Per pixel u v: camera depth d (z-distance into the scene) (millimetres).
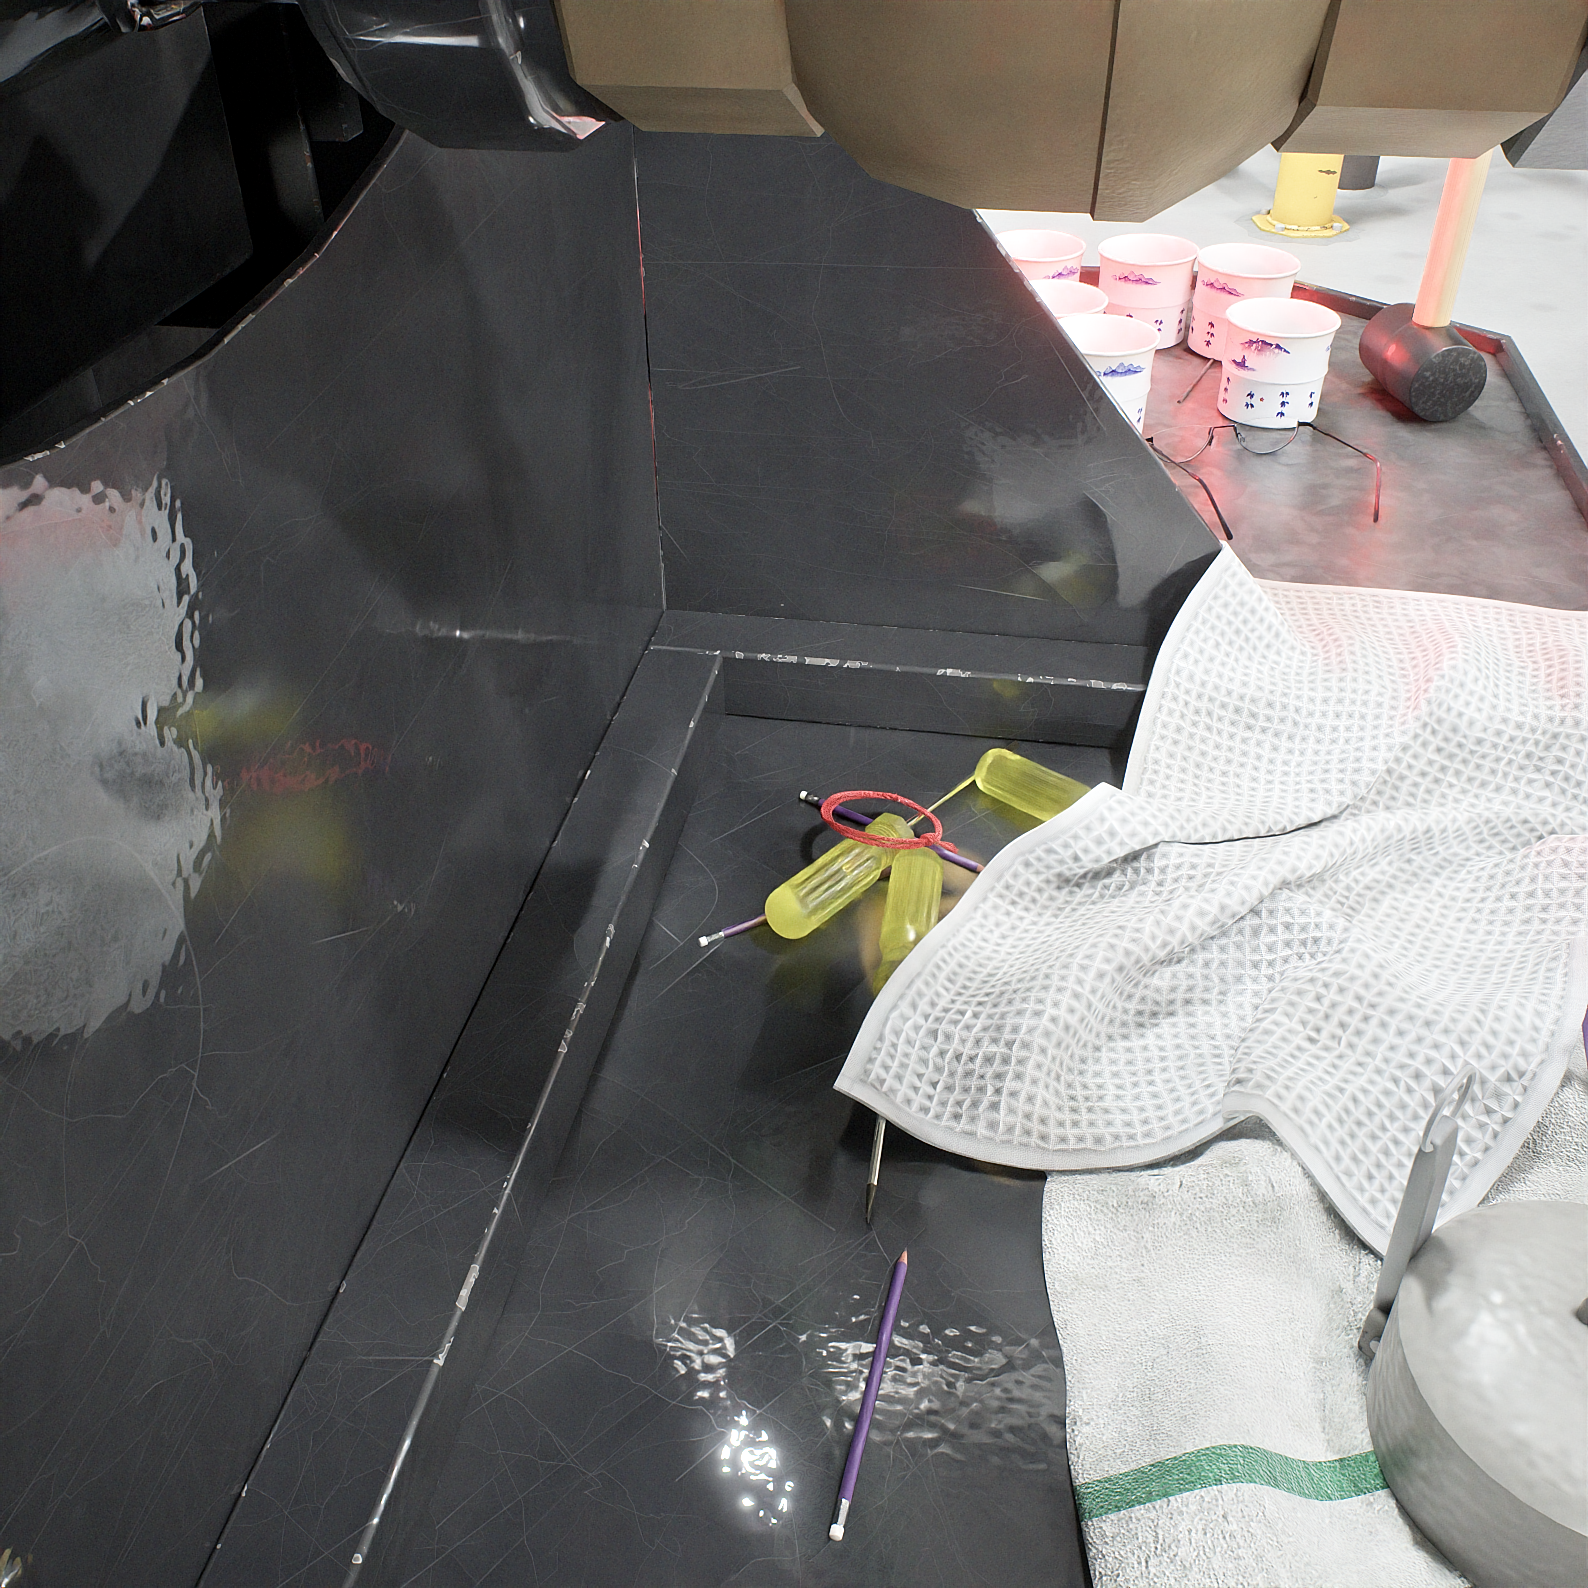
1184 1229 643
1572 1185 668
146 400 407
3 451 698
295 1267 546
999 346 866
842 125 327
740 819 896
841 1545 550
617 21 314
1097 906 814
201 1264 479
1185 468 1174
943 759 943
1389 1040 697
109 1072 419
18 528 361
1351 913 817
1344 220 3075
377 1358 559
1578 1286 551
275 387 474
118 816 412
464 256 614
